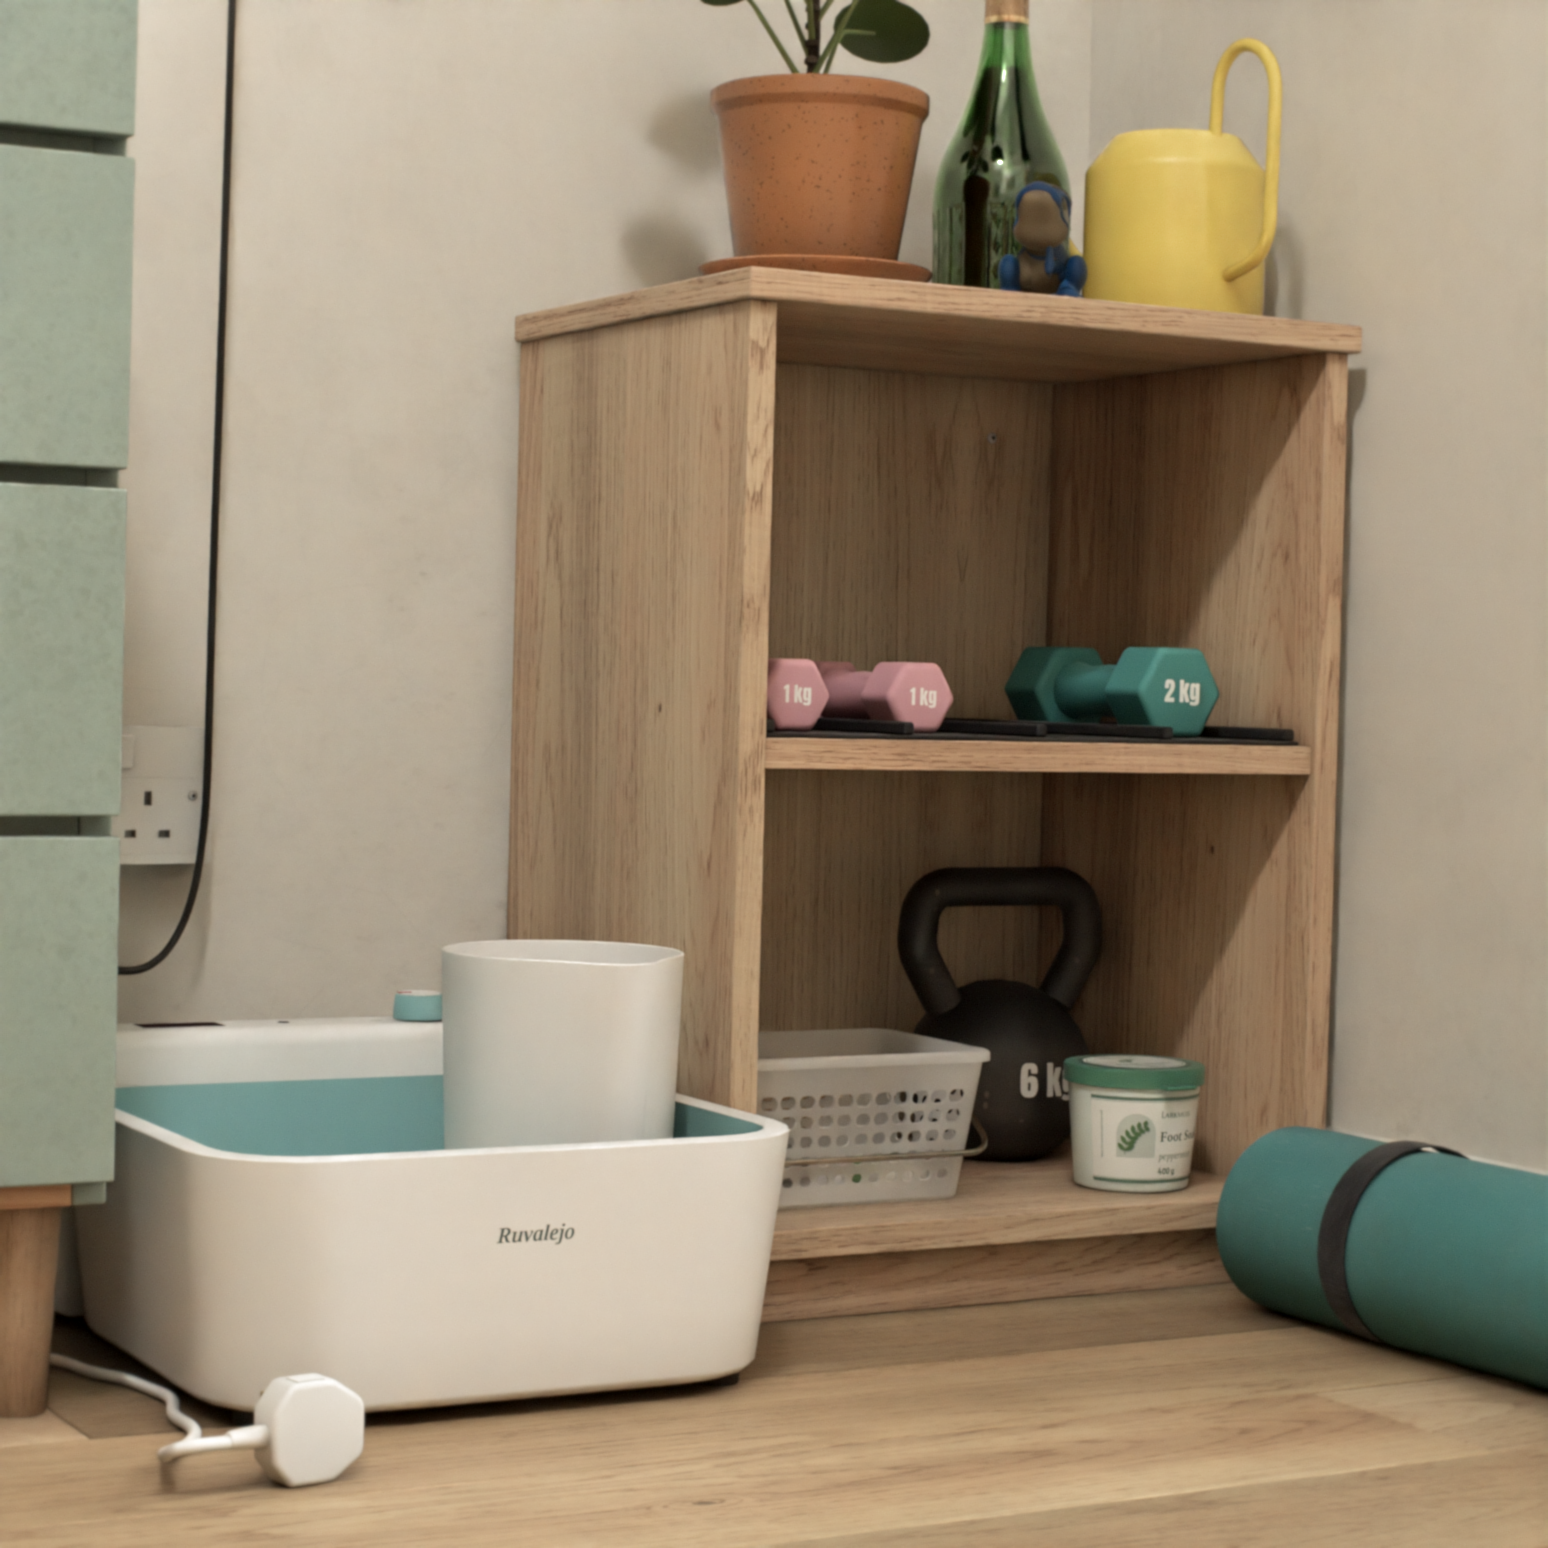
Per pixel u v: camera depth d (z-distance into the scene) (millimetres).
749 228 2021
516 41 2161
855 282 1893
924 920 2185
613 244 2201
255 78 2074
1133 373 2251
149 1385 1681
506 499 2170
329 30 2097
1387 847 2083
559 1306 1663
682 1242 1693
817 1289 1937
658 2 2211
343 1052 1919
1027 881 2225
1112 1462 1593
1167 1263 2062
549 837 2101
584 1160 1659
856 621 2275
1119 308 1985
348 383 2112
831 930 2274
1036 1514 1488
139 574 2048
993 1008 2190
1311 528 2086
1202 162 2072
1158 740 2035
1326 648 2082
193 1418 1636
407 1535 1424
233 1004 2089
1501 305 1992
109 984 1598
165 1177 1645
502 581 2170
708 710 1909
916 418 2293
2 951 1571
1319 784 2083
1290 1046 2100
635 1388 1735
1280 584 2114
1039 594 2349
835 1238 1923
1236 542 2156
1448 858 2031
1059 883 2237
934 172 2323
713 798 1903
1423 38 2058
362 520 2120
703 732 1914
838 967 2277
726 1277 1711
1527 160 1972
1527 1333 1743
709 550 1910
